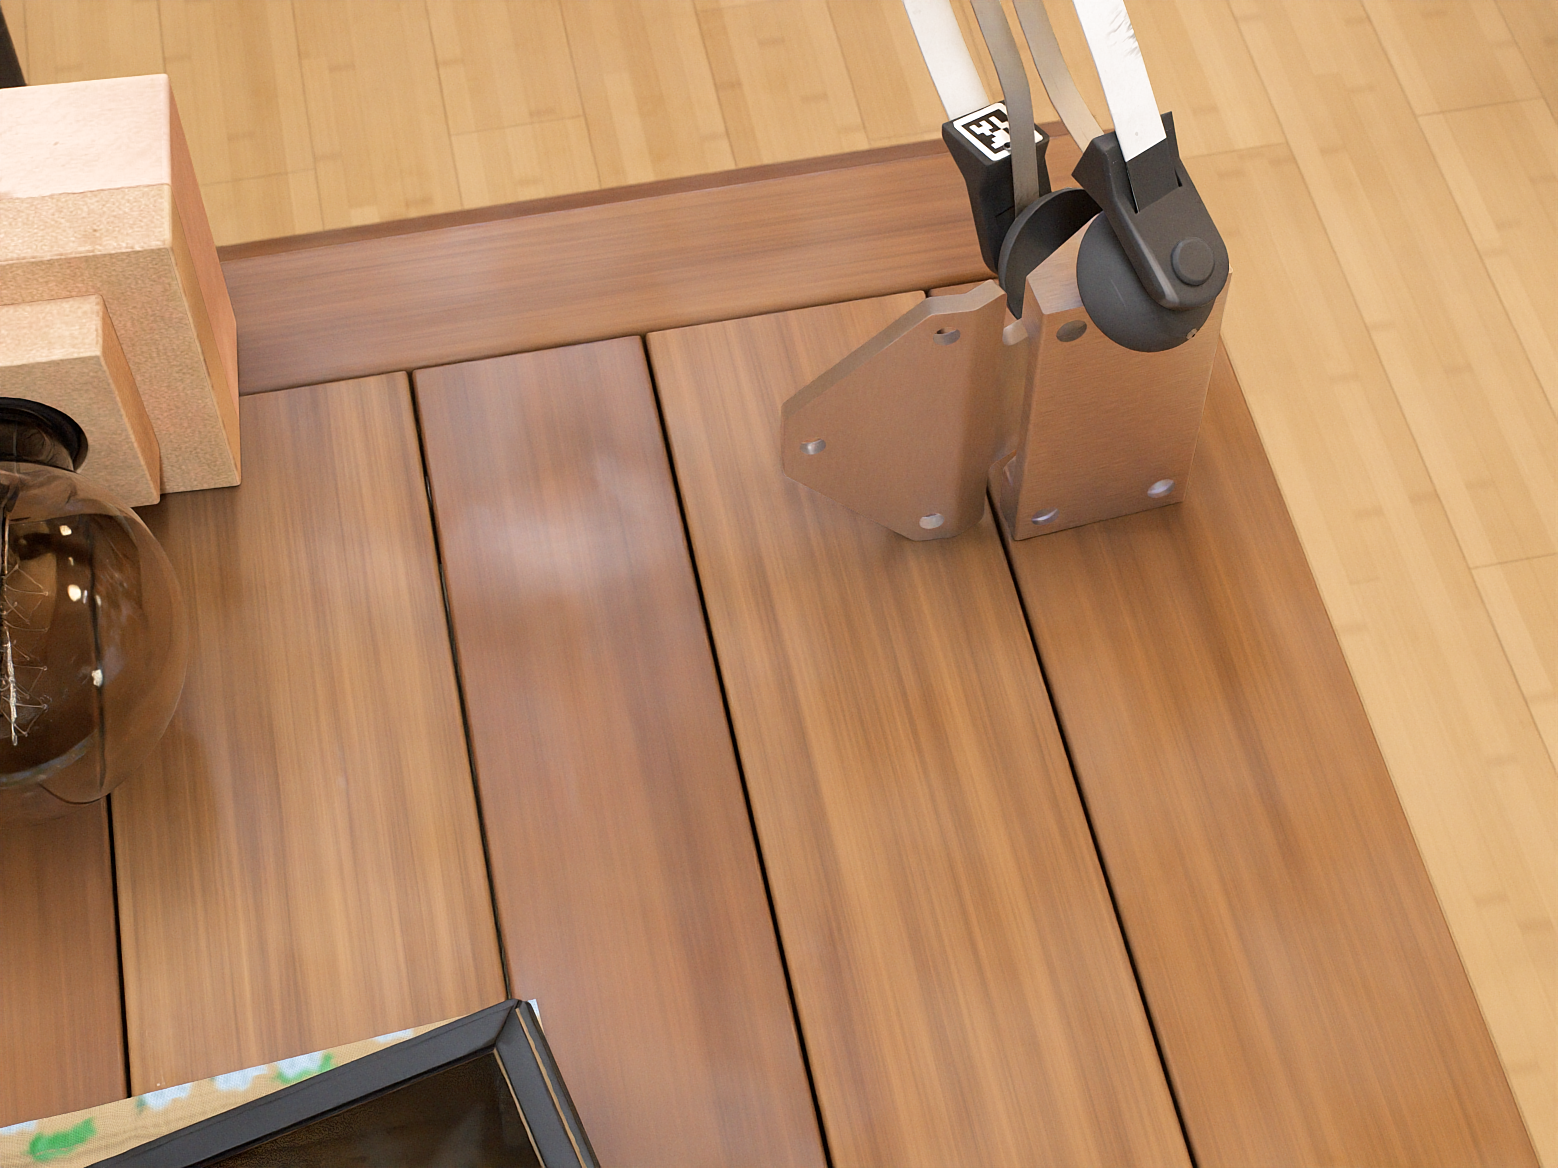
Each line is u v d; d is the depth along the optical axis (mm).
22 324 683
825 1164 652
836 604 745
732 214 828
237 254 1783
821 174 837
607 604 745
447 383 790
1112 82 636
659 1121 658
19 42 1897
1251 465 773
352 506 764
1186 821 706
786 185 834
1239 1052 668
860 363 688
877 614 743
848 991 678
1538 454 1688
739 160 1832
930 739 720
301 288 811
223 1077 664
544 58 1888
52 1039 671
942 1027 672
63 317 684
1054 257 685
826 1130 657
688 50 1892
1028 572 751
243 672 732
